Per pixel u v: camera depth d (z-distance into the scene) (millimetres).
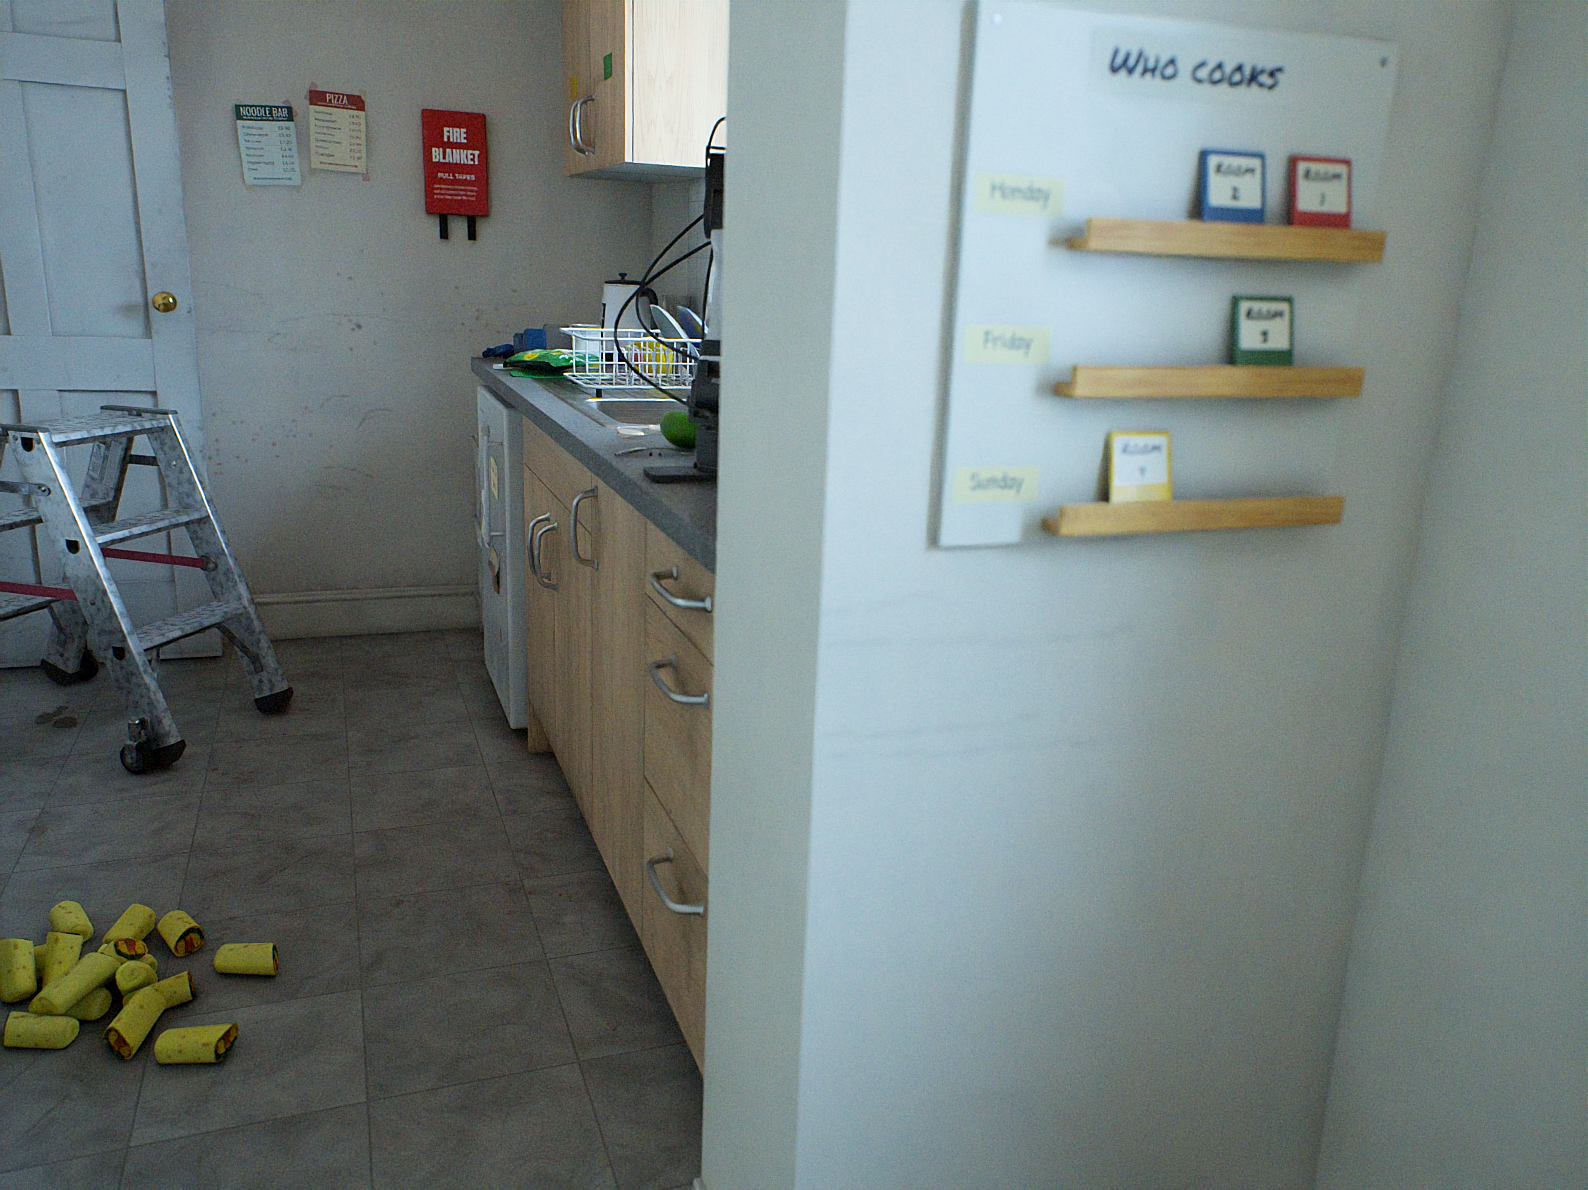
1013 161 987
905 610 1070
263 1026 2011
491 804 2832
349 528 3935
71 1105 1820
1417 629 1258
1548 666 1127
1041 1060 1253
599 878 2518
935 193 984
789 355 1080
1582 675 1098
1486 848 1198
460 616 4107
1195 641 1186
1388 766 1303
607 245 3987
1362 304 1153
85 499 3276
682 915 1742
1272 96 1052
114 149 3346
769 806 1197
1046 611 1120
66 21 3246
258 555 3864
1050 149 996
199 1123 1790
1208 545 1163
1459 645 1213
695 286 3562
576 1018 2059
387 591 4014
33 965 2070
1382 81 1086
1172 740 1207
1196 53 1018
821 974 1135
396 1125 1798
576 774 2486
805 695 1087
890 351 1005
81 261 3387
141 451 3546
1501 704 1174
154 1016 1968
